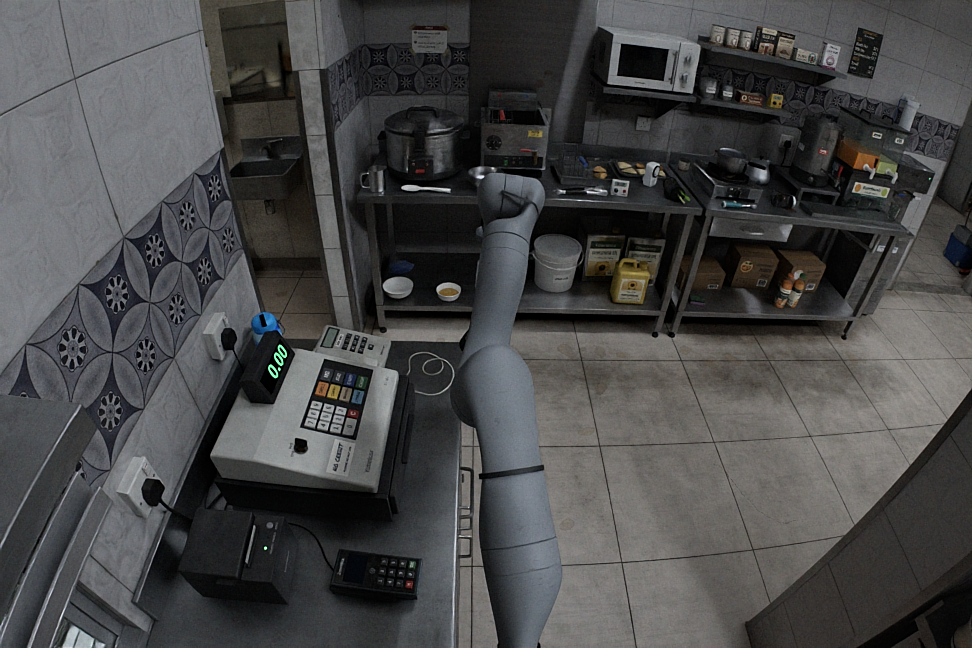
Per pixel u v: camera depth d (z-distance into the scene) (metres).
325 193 2.300
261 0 2.295
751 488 2.123
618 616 1.686
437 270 3.069
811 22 2.325
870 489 2.074
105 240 0.737
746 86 2.612
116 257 0.772
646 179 2.537
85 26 0.593
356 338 1.431
